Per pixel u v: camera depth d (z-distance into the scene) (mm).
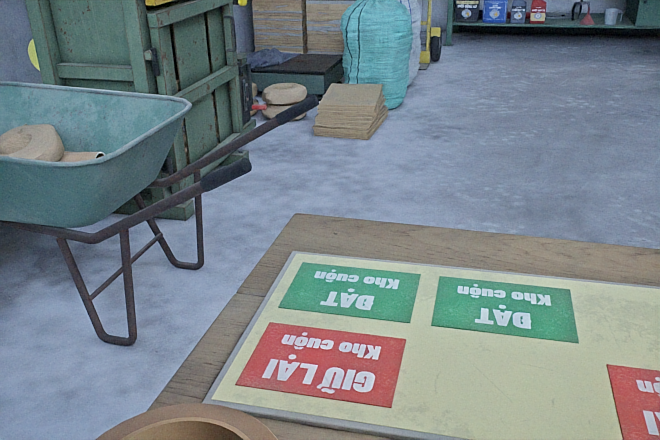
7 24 2695
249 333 468
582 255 566
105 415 1621
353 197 2777
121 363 1804
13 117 2212
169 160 2491
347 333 463
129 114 2128
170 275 2227
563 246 581
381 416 389
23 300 2108
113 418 1611
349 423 385
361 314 484
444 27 6194
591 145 3282
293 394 408
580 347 444
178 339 1897
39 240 2487
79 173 1605
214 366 442
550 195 2747
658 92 4120
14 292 2153
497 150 3251
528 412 389
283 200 2767
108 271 2262
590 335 456
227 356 451
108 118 2148
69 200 1681
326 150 3312
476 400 399
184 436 332
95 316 1870
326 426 386
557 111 3814
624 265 549
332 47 4777
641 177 2897
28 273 2263
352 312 486
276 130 3624
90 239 1755
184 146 2706
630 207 2623
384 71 3765
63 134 2193
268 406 399
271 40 4880
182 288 2149
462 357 437
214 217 2632
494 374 421
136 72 2353
